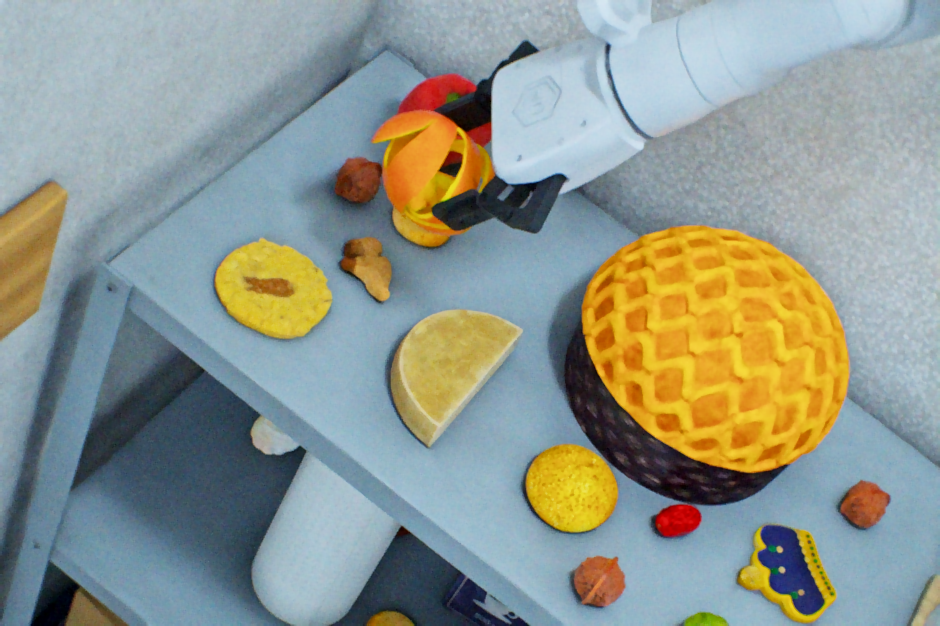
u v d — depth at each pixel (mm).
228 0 1268
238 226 1390
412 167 1256
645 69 1165
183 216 1374
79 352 1399
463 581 1698
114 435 1792
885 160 1414
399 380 1331
